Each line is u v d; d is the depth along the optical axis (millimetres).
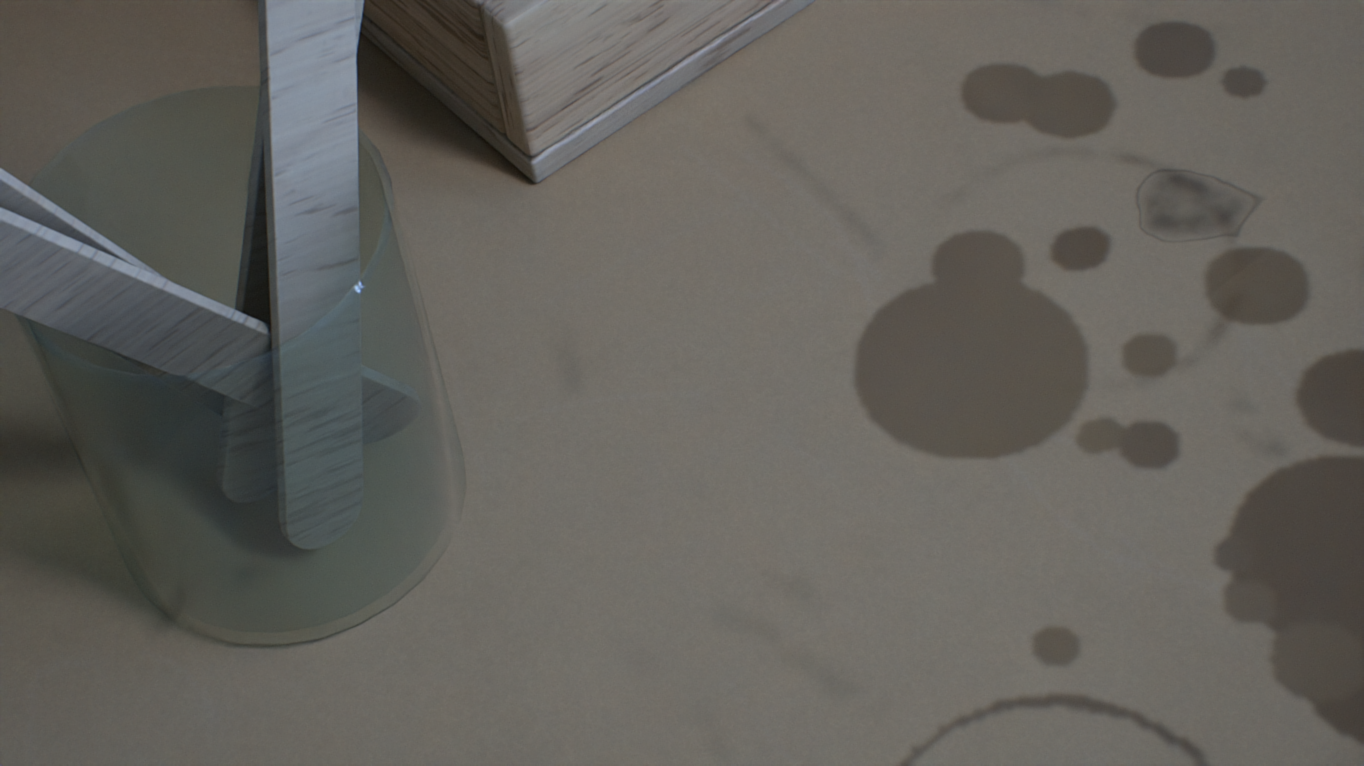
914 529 530
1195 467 532
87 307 466
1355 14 606
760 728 505
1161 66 602
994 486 534
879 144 596
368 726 514
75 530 550
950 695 505
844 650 514
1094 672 505
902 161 592
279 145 471
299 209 482
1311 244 565
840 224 582
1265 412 539
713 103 609
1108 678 504
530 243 587
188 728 517
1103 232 573
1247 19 609
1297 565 515
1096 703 501
